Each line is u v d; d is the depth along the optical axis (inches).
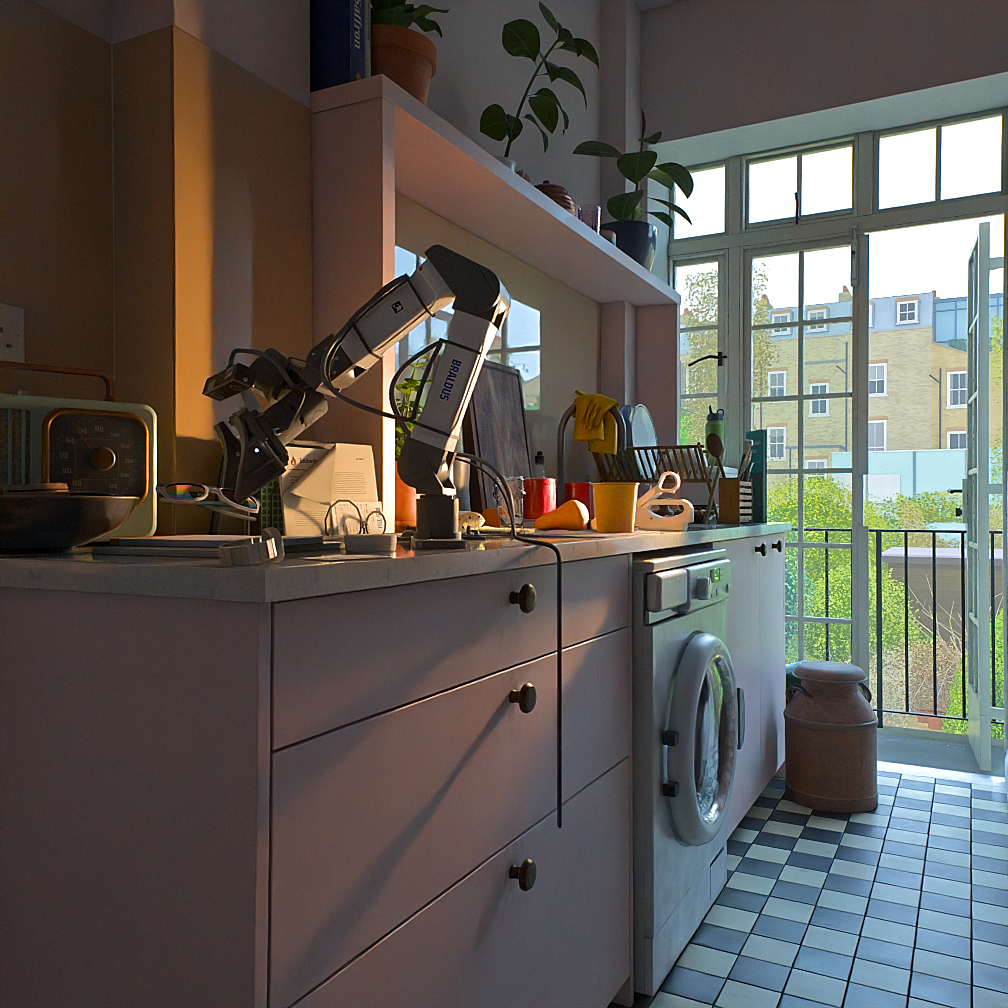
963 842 102.02
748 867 94.25
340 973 36.98
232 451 51.42
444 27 93.20
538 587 53.92
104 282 58.46
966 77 116.32
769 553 116.15
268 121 64.14
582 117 126.24
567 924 57.64
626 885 67.50
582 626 60.05
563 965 57.05
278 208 64.98
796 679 126.29
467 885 46.24
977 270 135.51
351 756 37.58
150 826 35.06
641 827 69.02
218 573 32.76
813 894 87.95
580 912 59.56
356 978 37.94
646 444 124.40
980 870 94.49
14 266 53.09
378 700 39.29
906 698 149.97
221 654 33.45
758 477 120.15
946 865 95.49
